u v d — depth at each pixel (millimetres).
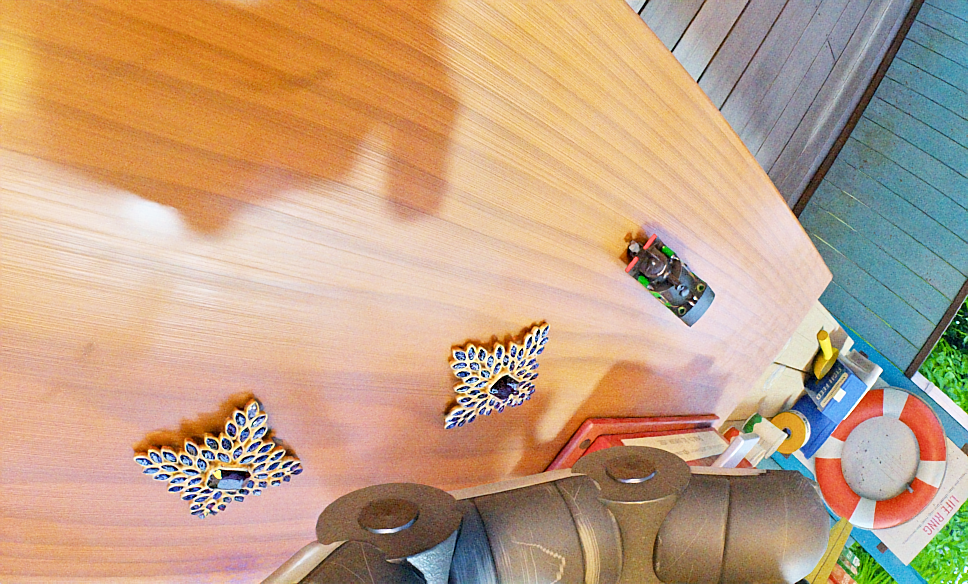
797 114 1996
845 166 2289
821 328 917
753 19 1505
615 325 317
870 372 988
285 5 124
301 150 153
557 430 357
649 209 268
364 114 158
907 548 1808
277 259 170
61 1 90
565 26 177
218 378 182
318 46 137
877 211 2163
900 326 2032
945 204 1940
